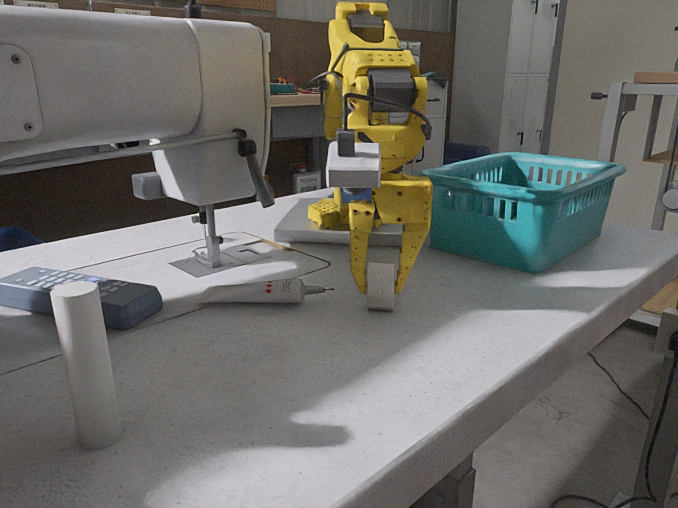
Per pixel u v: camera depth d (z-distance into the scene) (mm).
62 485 272
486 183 552
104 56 399
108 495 266
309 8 2983
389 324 447
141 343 412
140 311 439
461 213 591
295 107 2167
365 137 413
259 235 681
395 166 420
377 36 511
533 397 408
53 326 438
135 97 422
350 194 379
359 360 391
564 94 2879
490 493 1298
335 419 325
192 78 452
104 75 402
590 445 1468
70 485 272
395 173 429
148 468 284
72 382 283
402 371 377
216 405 337
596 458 1419
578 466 1390
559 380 1775
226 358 392
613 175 623
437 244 626
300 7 2956
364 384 361
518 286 528
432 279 543
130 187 2380
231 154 504
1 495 265
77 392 285
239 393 350
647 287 572
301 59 2874
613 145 1707
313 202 781
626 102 1806
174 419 324
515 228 554
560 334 432
